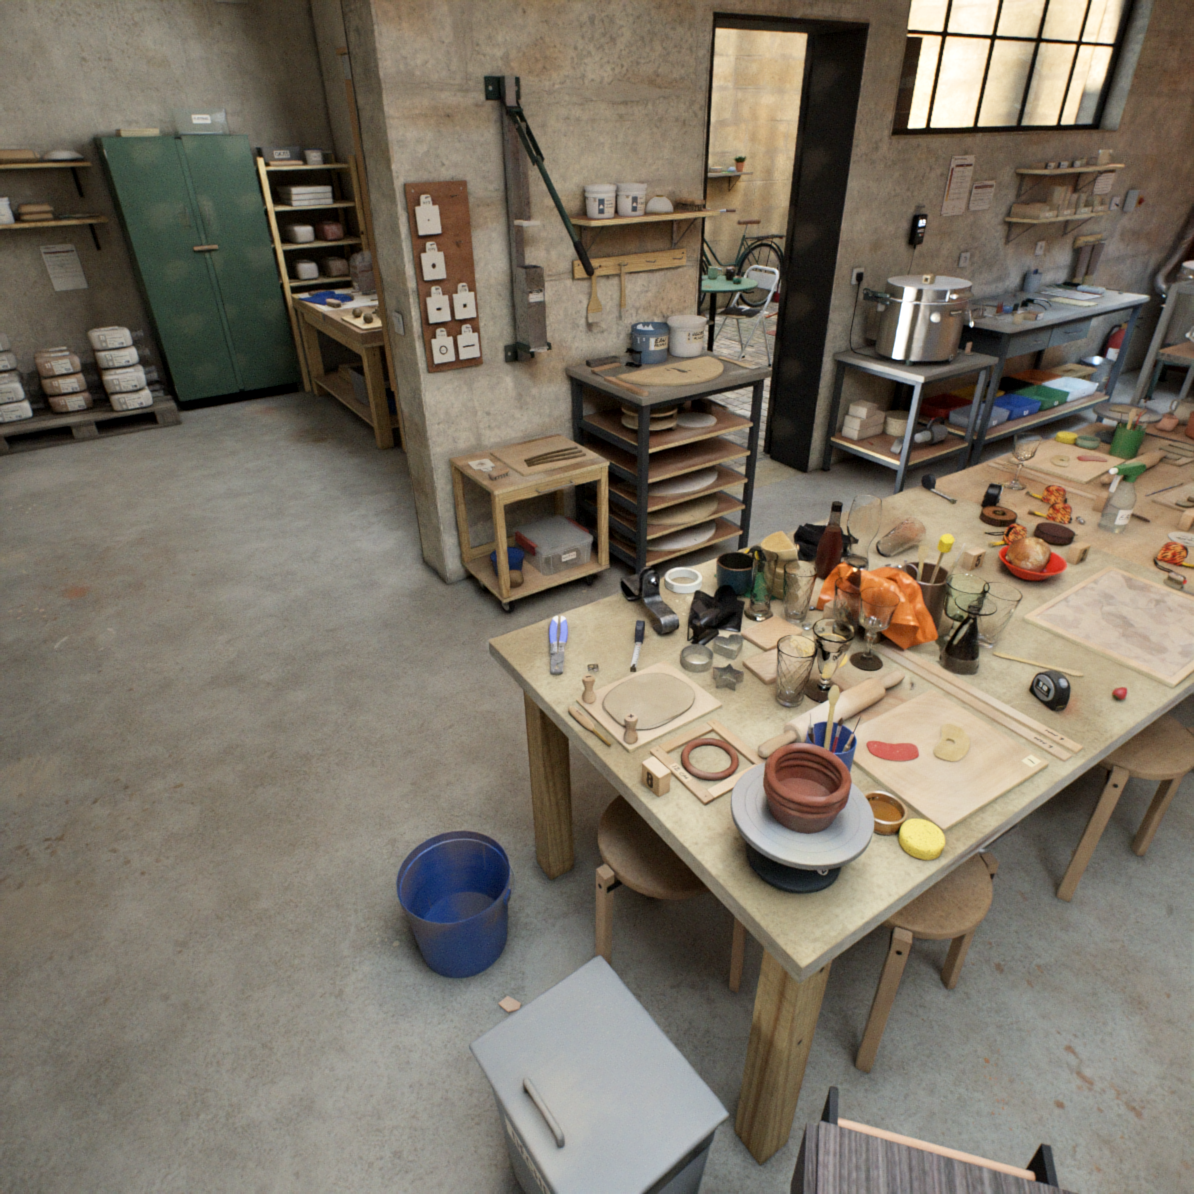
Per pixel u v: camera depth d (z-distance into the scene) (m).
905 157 4.012
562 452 3.269
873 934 2.009
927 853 1.244
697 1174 1.307
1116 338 5.848
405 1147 1.604
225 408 5.931
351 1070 1.737
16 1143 1.621
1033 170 4.453
